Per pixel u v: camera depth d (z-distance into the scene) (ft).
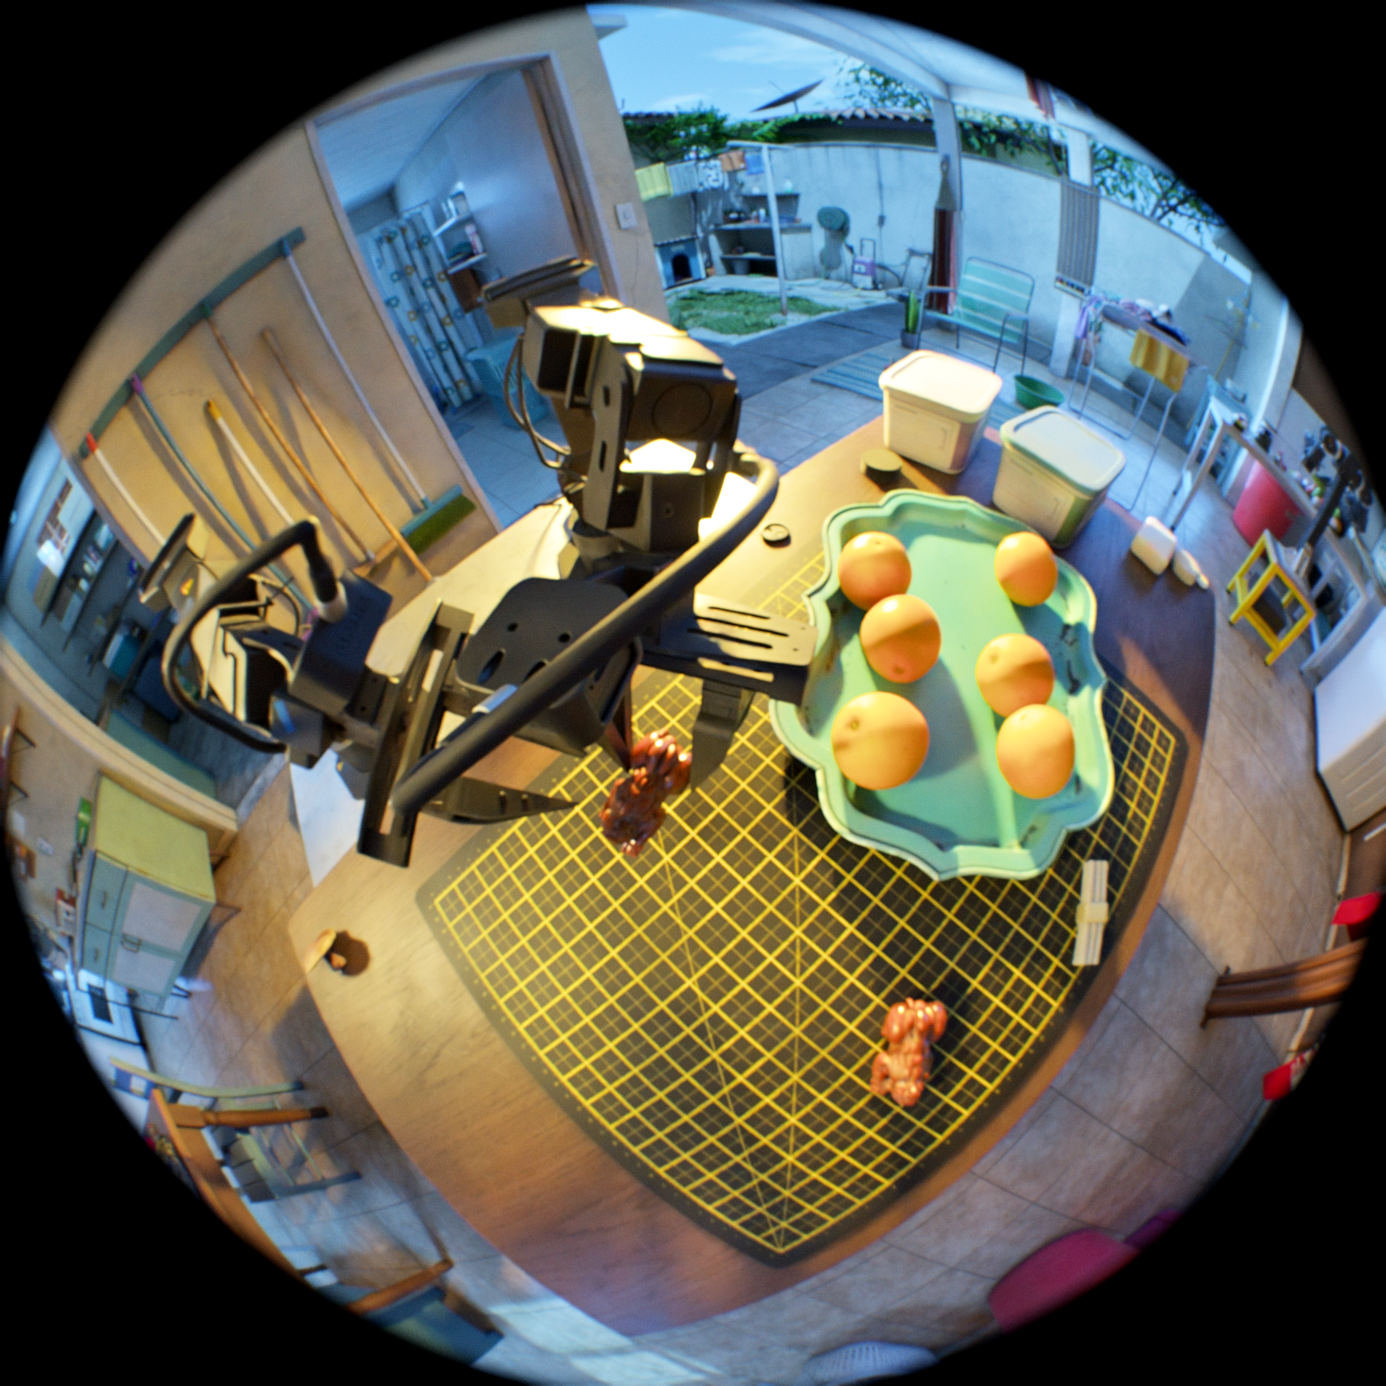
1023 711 0.888
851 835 0.930
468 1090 0.776
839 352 7.843
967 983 0.774
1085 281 4.303
